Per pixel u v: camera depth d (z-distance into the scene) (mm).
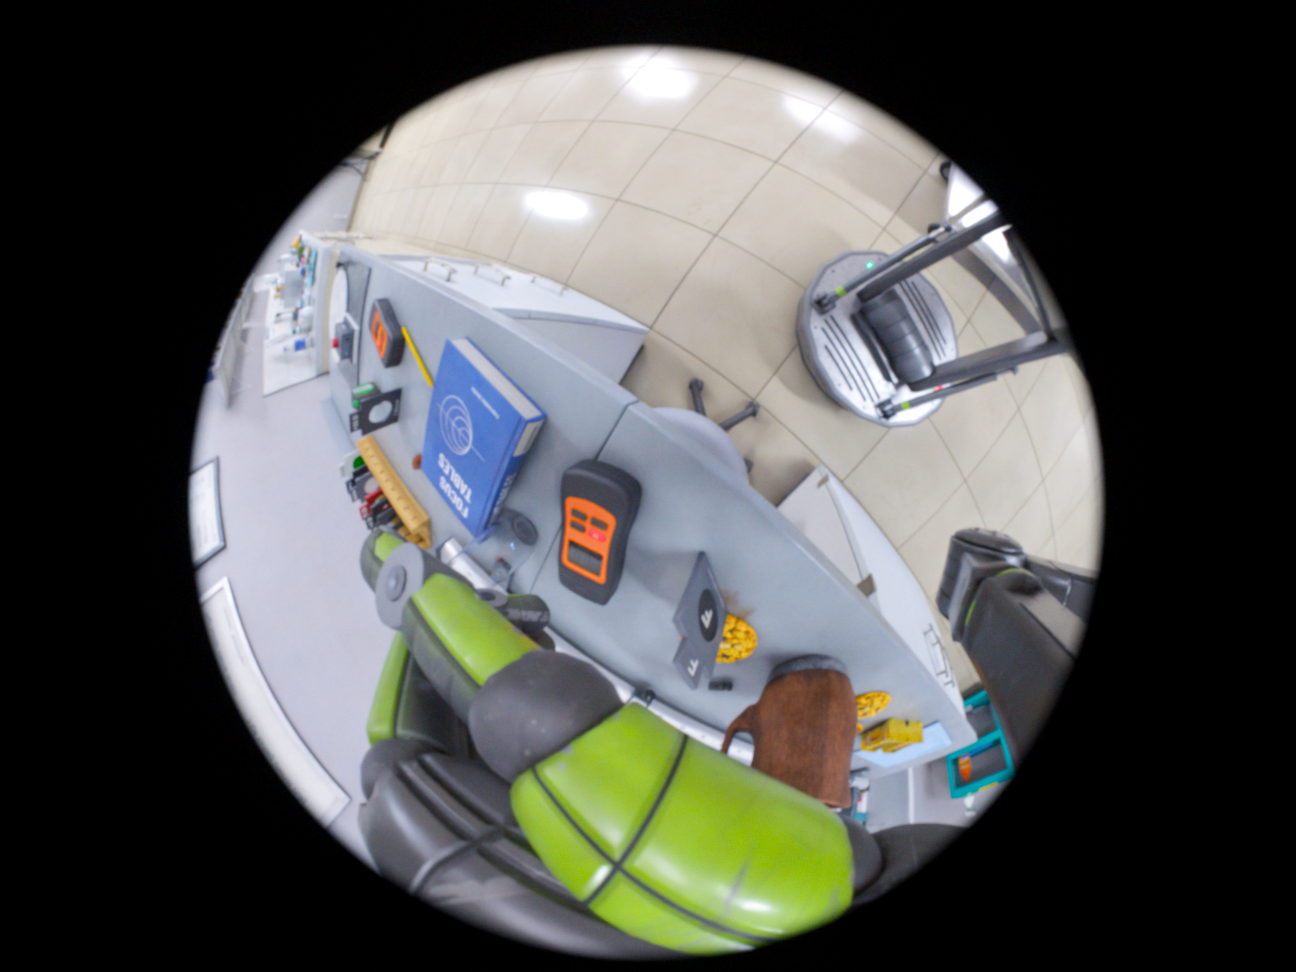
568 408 245
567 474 239
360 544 492
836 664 246
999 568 81
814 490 786
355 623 377
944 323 360
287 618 239
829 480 732
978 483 620
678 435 234
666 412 519
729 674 333
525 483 308
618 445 244
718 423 1021
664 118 393
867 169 282
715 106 303
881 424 589
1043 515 414
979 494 630
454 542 421
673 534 264
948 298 413
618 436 240
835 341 549
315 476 466
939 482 724
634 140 494
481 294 347
